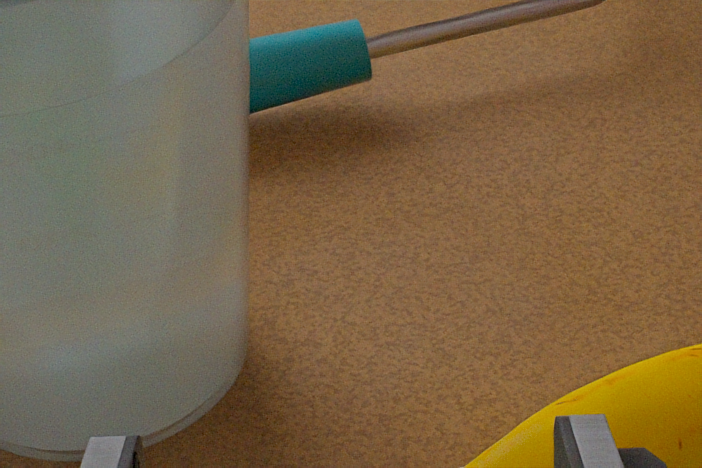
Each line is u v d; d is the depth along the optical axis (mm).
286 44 549
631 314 463
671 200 506
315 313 475
